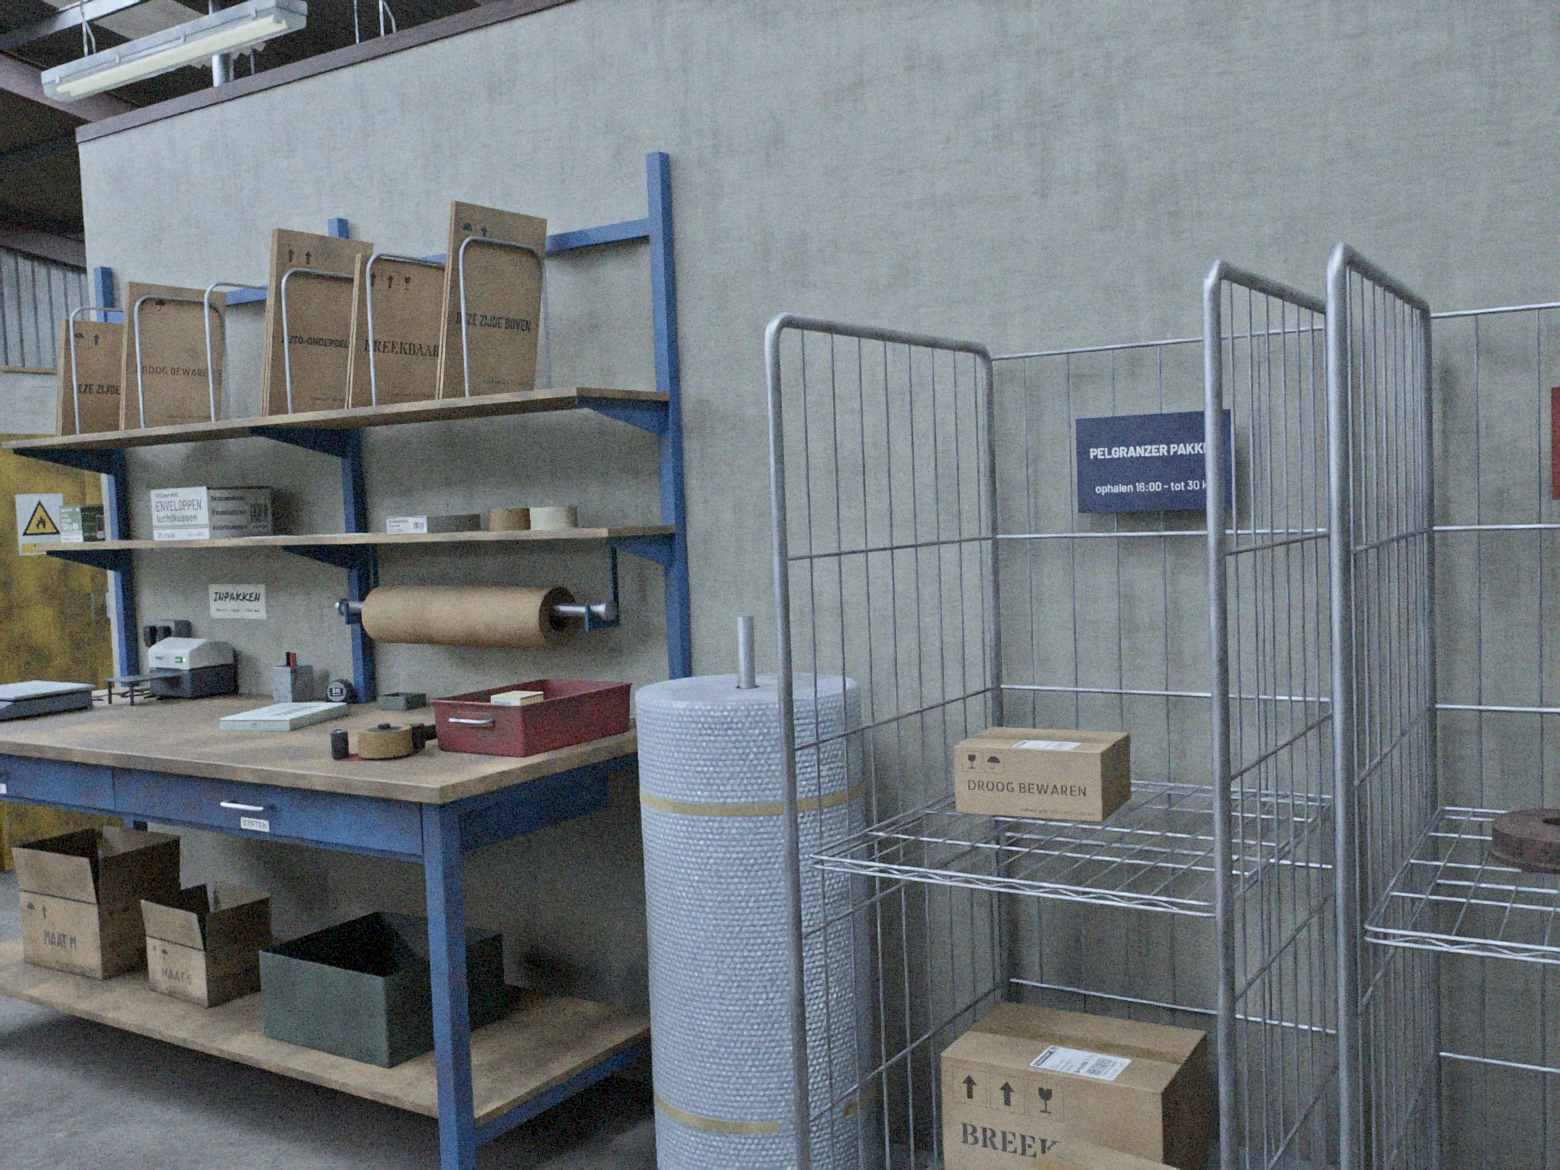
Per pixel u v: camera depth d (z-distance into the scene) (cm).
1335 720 178.9
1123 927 284.4
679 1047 277.0
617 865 354.2
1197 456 264.9
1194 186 266.8
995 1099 255.8
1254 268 262.0
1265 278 204.8
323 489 402.9
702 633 335.2
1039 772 246.6
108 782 335.4
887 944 314.0
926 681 304.3
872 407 306.7
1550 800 241.9
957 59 290.6
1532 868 203.4
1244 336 260.3
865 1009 283.6
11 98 1396.2
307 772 291.4
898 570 306.0
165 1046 391.7
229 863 437.8
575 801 316.6
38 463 605.9
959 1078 259.0
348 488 390.8
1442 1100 254.5
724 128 322.1
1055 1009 280.4
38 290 1771.7
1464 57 241.1
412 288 352.7
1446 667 249.2
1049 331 284.0
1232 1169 192.2
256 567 421.1
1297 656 262.7
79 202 1712.2
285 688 398.6
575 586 355.2
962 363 294.6
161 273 435.6
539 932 370.0
